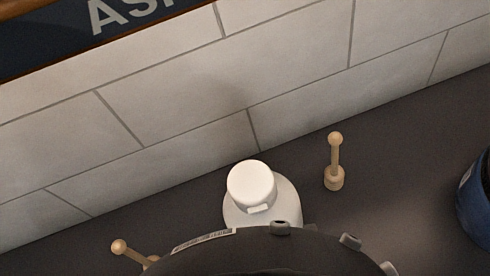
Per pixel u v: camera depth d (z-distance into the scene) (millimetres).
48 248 470
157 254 446
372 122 472
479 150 438
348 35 348
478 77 475
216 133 410
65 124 324
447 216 415
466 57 450
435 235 409
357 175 448
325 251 96
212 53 312
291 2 294
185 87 335
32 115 303
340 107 450
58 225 463
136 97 325
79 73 284
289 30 319
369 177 445
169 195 474
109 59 283
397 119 469
